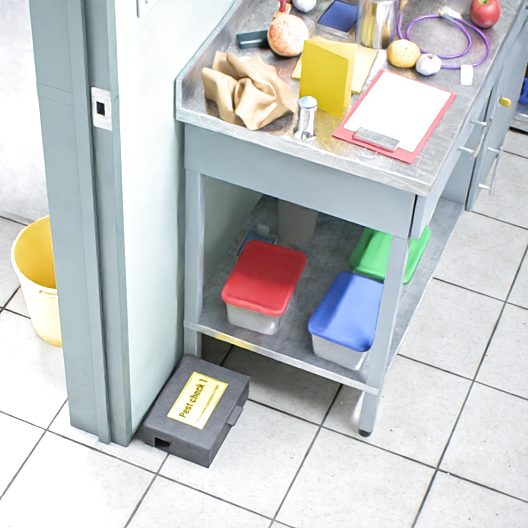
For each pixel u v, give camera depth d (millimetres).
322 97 2554
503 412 3136
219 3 2634
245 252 3084
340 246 3243
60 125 2381
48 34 2230
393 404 3155
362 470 3026
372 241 3110
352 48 2486
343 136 2517
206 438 2989
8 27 2953
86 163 2405
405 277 3027
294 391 3185
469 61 2686
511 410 3140
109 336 2783
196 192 2753
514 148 3789
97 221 2529
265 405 3156
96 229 2539
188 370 3125
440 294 3398
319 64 2503
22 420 3130
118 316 2717
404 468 3028
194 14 2522
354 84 2617
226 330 3059
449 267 3464
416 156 2483
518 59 3240
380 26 2660
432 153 2489
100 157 2394
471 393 3176
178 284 3023
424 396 3171
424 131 2525
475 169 3244
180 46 2511
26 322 3341
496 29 2763
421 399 3165
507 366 3233
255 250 3091
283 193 2638
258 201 3354
